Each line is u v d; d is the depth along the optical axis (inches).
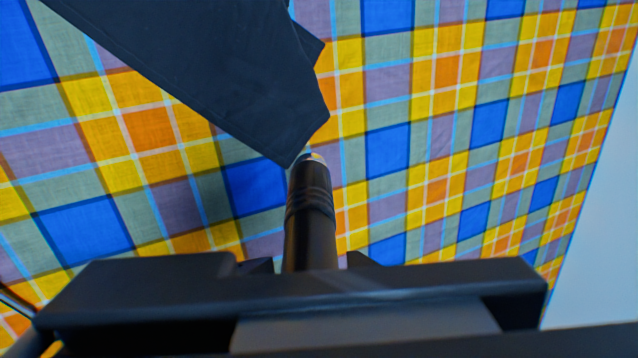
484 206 22.55
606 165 25.61
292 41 12.49
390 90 15.77
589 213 27.81
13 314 13.11
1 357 2.03
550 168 23.86
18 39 9.80
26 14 9.64
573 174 25.48
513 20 16.94
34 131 10.92
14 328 13.36
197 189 14.04
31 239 12.25
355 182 17.25
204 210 14.56
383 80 15.40
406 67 15.59
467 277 2.18
